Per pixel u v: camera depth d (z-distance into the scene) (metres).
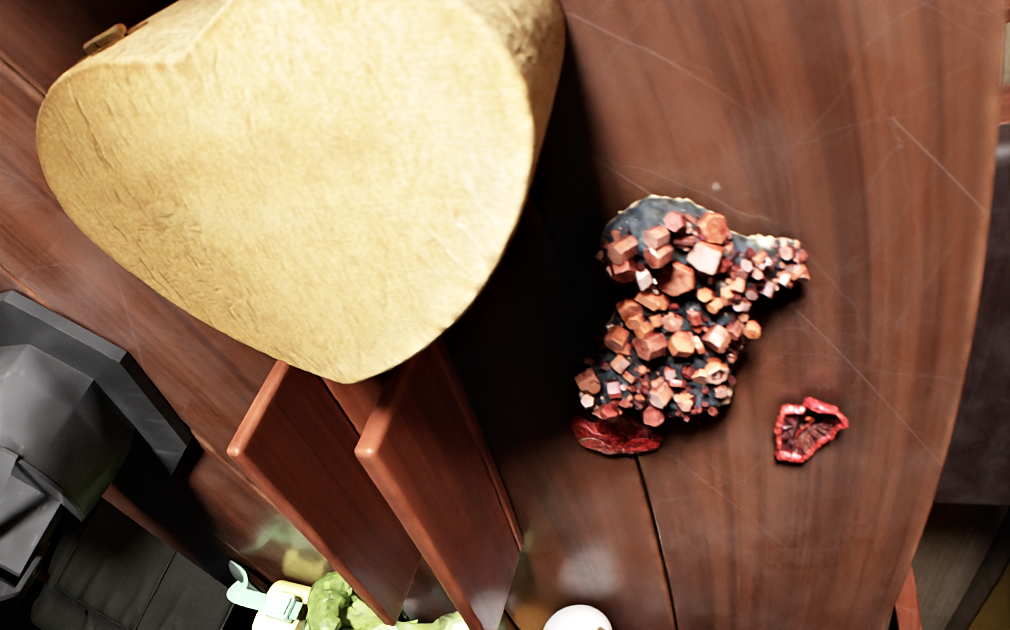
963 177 0.053
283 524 0.471
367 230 0.102
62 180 0.120
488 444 0.260
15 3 0.128
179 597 2.344
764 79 0.071
